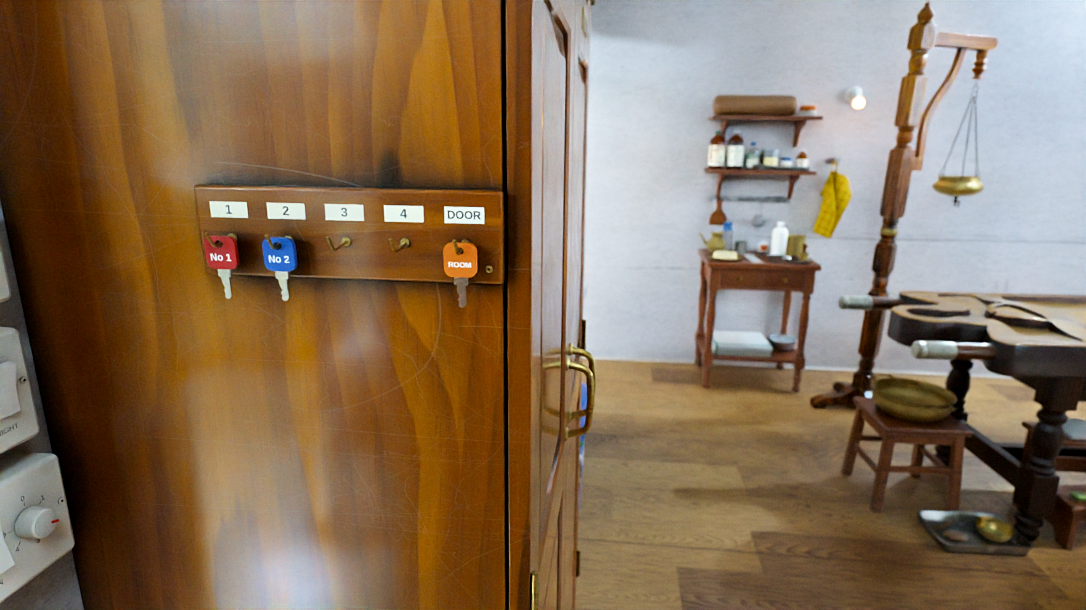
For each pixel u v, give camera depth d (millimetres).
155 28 485
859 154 3817
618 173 3999
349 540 582
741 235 4012
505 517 561
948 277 3938
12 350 511
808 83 3750
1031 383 2386
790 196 3894
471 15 457
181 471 583
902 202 3259
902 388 2743
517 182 485
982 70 3247
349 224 491
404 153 487
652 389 3803
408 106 478
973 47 3189
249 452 570
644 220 4055
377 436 552
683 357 4254
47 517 529
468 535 567
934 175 3801
